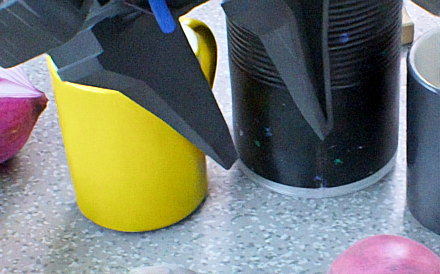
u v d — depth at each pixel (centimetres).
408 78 63.6
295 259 65.8
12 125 68.9
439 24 85.3
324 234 67.4
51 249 66.3
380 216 68.7
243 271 65.0
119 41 52.6
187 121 54.1
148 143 63.6
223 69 80.6
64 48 52.5
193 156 66.4
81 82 52.6
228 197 70.0
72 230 67.6
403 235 67.4
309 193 69.8
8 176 71.4
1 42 43.3
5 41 43.2
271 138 68.2
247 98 67.8
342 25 63.5
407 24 82.2
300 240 67.0
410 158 66.1
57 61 53.0
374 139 69.2
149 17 54.6
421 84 62.1
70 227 67.8
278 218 68.5
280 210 69.1
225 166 55.2
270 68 65.3
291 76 50.4
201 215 68.7
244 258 65.8
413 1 270.7
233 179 71.3
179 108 54.0
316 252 66.3
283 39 49.1
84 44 51.9
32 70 80.4
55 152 73.3
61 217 68.5
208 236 67.3
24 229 67.6
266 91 66.4
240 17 47.7
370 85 66.7
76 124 63.4
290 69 50.1
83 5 43.1
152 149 64.0
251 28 48.7
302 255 66.1
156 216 66.7
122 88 53.6
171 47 55.0
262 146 68.9
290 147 68.0
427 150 64.1
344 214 68.8
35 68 80.5
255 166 70.3
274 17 47.9
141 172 64.6
